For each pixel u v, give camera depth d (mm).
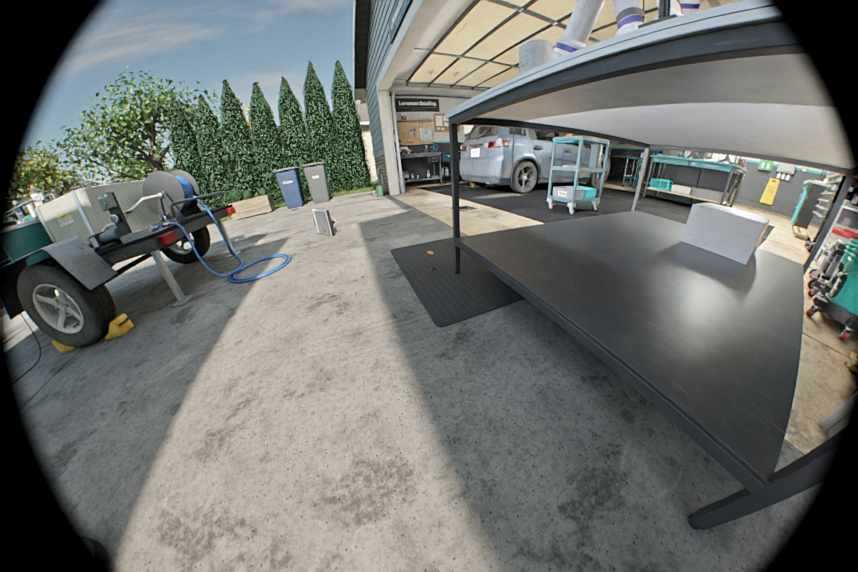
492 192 4150
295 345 829
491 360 719
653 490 322
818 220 1135
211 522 302
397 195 4635
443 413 569
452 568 280
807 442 243
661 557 220
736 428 224
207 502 335
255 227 3281
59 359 646
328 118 5815
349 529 337
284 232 2632
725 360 338
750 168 3242
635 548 248
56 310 619
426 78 3580
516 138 3398
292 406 592
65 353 695
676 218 2284
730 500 192
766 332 365
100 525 207
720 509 200
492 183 3871
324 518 351
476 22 1885
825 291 583
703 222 852
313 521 344
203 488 359
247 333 901
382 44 2728
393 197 4399
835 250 589
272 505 360
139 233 865
